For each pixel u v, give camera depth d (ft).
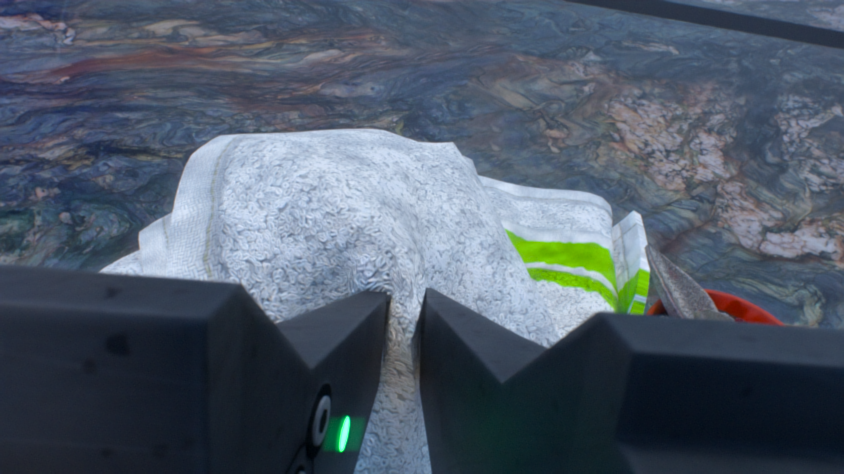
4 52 0.941
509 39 1.188
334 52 1.067
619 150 0.952
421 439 0.340
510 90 1.046
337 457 0.228
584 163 0.915
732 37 1.330
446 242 0.375
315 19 1.149
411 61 1.077
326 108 0.937
